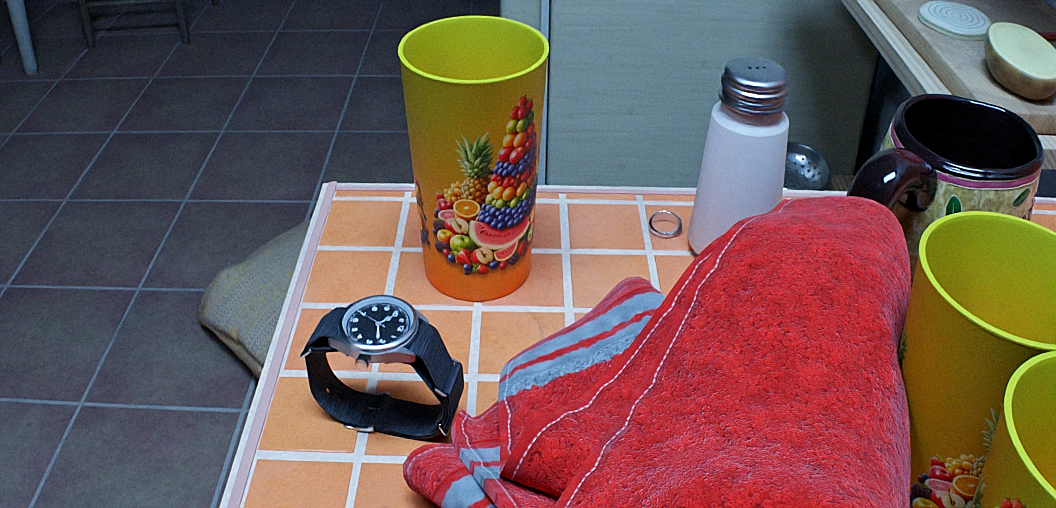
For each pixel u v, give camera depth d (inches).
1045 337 13.88
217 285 74.77
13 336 76.25
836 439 11.97
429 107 17.78
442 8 135.00
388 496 15.95
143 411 69.65
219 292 74.34
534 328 19.55
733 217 20.28
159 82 115.76
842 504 10.53
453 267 19.81
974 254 14.16
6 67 120.76
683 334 14.43
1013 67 26.74
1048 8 33.97
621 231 22.43
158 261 85.14
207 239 88.04
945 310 12.21
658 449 12.80
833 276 14.28
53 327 77.32
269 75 117.07
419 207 19.78
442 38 19.71
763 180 19.82
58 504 62.08
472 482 14.36
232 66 119.29
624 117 54.33
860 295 14.02
